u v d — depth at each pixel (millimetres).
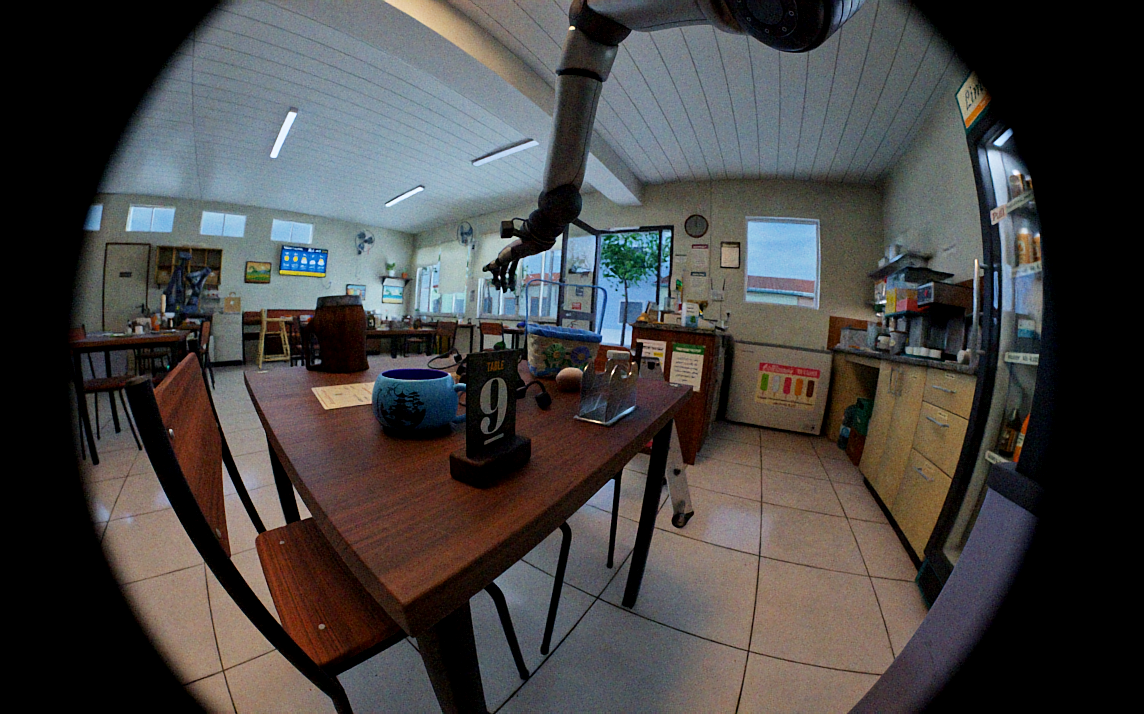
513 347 5147
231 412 1911
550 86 2032
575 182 439
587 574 1017
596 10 250
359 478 225
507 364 287
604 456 327
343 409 387
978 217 843
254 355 4236
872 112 1368
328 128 2249
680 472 1319
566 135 382
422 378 412
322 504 178
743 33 172
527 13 1268
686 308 2060
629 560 1099
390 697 451
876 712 89
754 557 1058
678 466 1318
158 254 2396
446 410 350
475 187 4243
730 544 1164
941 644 73
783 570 951
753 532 1232
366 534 161
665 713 477
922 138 1241
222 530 181
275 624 173
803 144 2143
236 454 1335
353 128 2356
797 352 2594
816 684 450
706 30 1242
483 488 243
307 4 700
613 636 739
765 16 131
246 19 704
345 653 260
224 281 3575
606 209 4200
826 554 988
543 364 737
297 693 361
